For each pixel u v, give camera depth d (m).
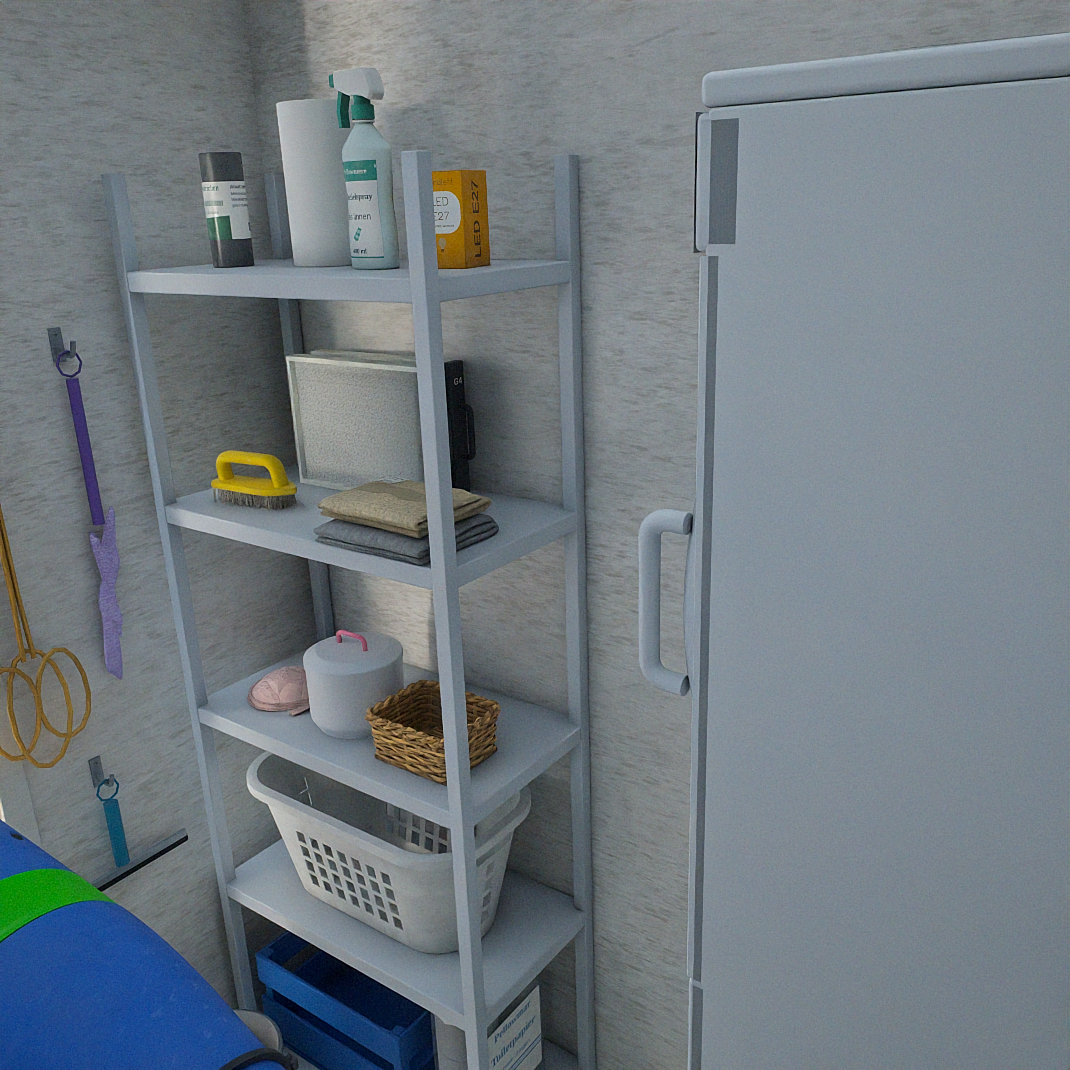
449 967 1.645
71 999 0.430
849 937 0.702
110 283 1.554
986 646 0.587
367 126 1.310
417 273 1.172
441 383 1.221
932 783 0.632
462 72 1.450
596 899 1.777
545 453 1.559
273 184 1.701
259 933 2.044
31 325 1.465
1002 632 0.579
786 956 0.740
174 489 1.640
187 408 1.703
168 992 0.447
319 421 1.680
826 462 0.613
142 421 1.594
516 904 1.787
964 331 0.545
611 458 1.489
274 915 1.797
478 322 1.564
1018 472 0.550
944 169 0.528
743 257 0.607
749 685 0.691
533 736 1.617
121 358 1.589
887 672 0.629
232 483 1.610
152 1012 0.433
